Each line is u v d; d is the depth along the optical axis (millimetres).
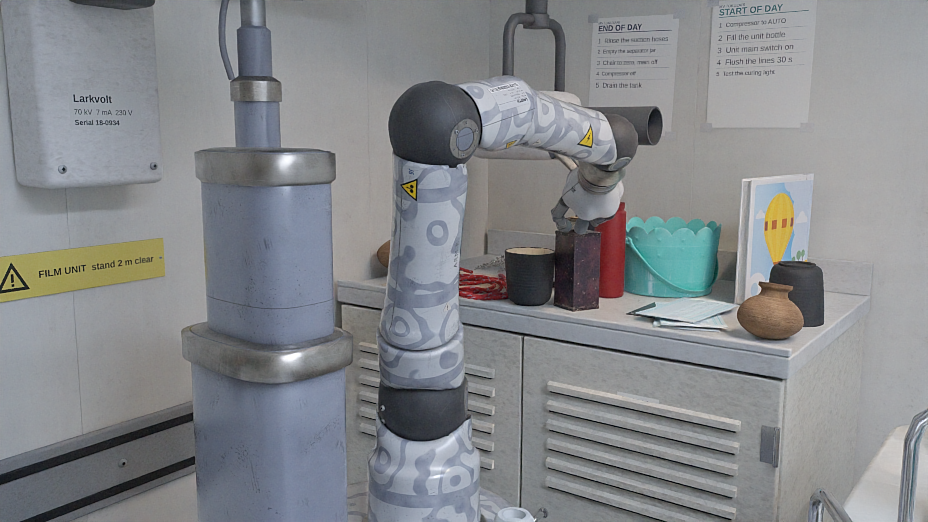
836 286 1552
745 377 1155
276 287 766
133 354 1279
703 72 1666
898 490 952
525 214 1952
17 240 1124
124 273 1250
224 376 791
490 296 1469
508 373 1390
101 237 1219
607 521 1314
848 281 1539
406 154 851
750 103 1619
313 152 770
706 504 1207
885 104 1487
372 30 1632
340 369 809
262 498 783
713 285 1620
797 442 1217
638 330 1239
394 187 885
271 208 755
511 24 1462
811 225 1584
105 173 1123
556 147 997
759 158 1624
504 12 1917
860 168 1523
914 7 1444
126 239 1251
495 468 1431
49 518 1181
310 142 1528
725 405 1177
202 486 843
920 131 1461
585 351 1298
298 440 778
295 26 1474
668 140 1723
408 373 942
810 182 1533
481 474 1450
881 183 1506
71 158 1084
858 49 1501
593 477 1310
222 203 786
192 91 1318
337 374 805
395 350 938
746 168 1641
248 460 784
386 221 1719
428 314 918
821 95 1545
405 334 925
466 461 998
